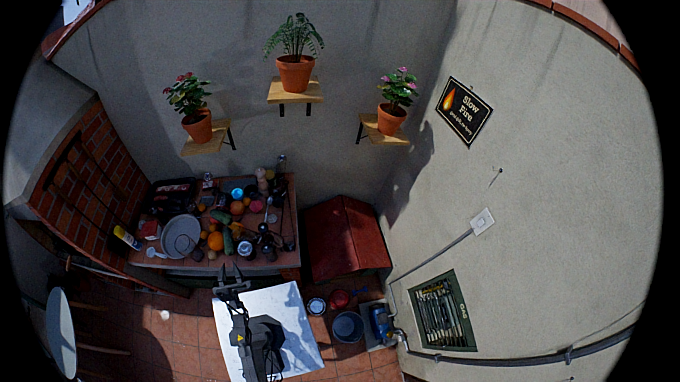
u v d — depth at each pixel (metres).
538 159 0.369
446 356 0.713
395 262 1.389
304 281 1.628
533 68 0.301
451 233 0.807
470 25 0.473
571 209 0.260
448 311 0.842
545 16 0.160
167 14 0.361
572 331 0.154
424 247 1.027
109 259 0.556
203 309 1.308
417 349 0.997
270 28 0.567
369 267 1.217
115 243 0.614
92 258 0.454
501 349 0.408
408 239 1.204
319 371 1.150
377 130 0.896
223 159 1.061
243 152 1.054
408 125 1.091
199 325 1.209
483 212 0.613
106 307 0.895
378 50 0.709
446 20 0.571
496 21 0.351
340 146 1.156
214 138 0.748
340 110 0.952
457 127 0.711
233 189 1.117
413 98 0.937
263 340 0.598
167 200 0.999
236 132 0.936
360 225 1.429
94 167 0.497
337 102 0.911
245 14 0.492
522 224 0.440
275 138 1.024
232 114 0.846
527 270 0.399
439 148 0.858
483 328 0.535
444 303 0.837
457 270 0.753
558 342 0.187
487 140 0.570
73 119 0.292
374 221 1.589
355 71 0.786
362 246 1.300
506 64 0.397
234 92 0.757
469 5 0.424
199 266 0.806
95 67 0.317
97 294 0.933
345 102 0.917
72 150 0.323
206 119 0.649
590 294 0.141
